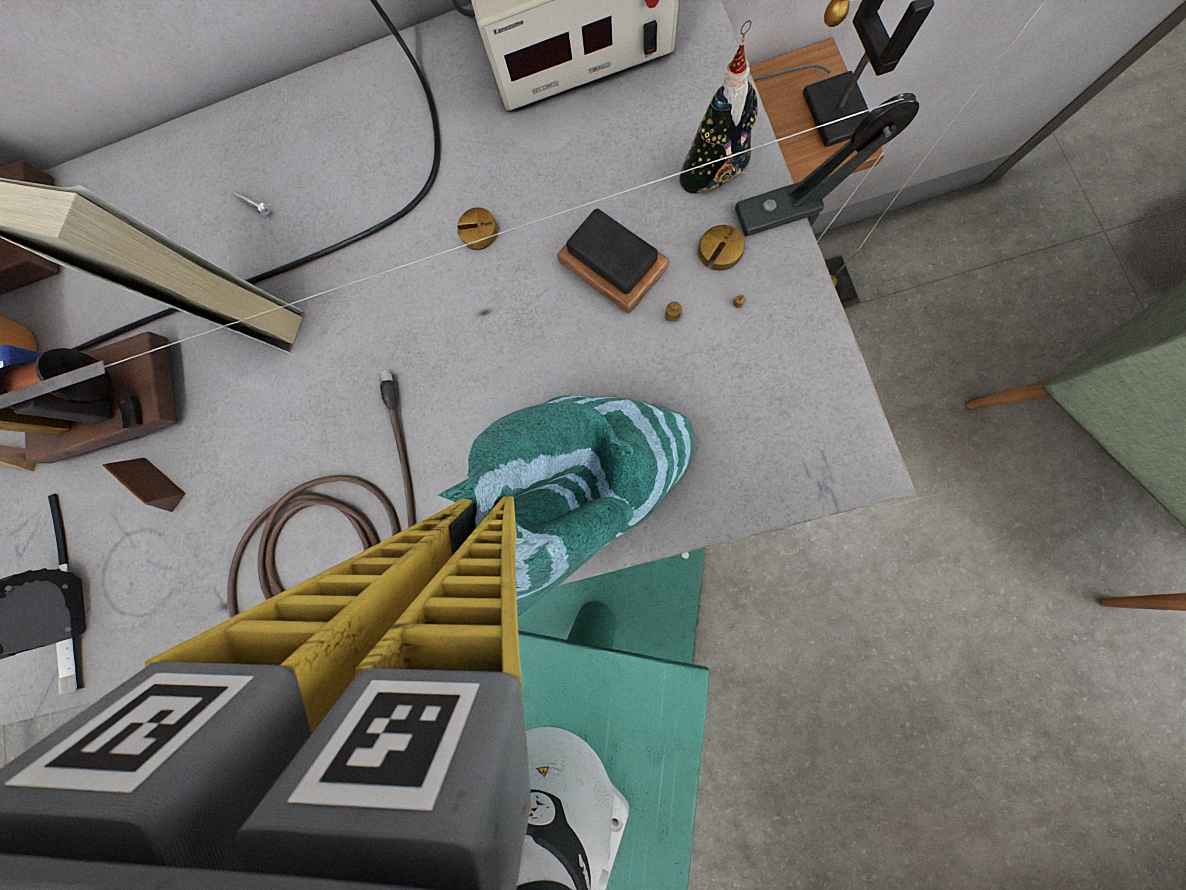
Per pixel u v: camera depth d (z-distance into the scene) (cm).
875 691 101.8
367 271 42.3
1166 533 98.3
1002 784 96.2
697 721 46.8
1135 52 80.0
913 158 95.2
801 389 35.6
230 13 41.7
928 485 106.0
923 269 112.8
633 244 35.9
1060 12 67.2
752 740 103.7
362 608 8.3
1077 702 96.4
